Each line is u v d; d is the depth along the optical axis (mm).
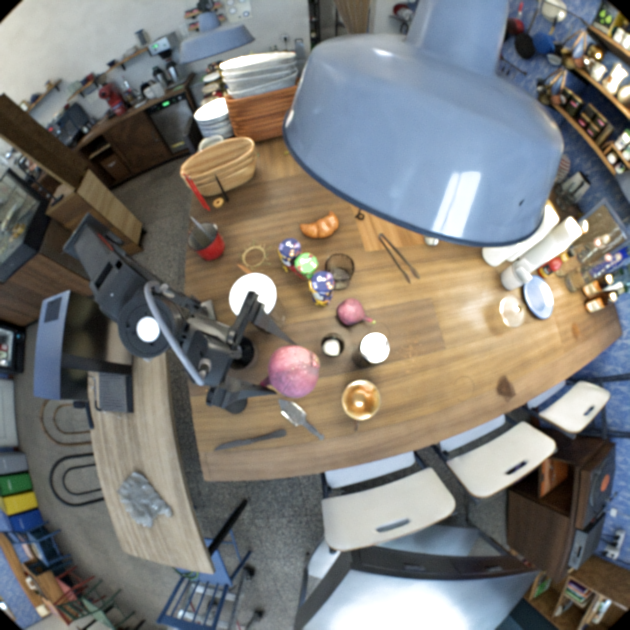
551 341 616
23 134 436
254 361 583
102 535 1136
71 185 952
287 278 713
